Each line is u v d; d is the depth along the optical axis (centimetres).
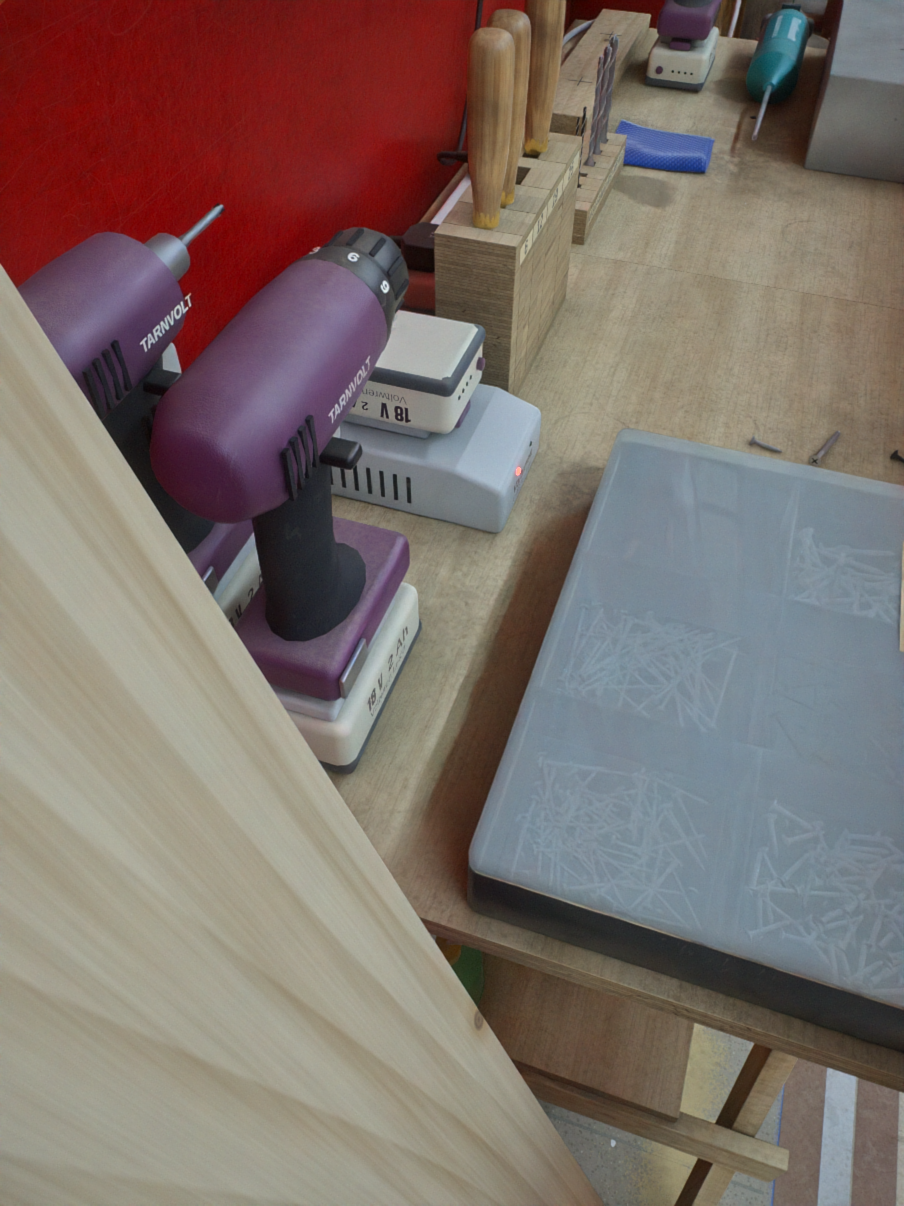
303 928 27.4
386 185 89.6
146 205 55.3
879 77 95.4
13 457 17.8
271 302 37.6
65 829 19.2
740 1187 104.0
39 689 18.5
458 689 56.1
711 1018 44.0
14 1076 18.3
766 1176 82.4
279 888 26.2
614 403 74.9
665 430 72.6
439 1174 36.8
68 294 38.4
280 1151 26.7
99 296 39.1
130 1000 21.1
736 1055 113.2
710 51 116.9
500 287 65.3
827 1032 43.2
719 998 44.2
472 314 67.6
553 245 74.1
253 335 36.0
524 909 44.3
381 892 31.6
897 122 97.1
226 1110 24.4
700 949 41.3
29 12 43.3
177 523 50.0
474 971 82.3
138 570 20.8
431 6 89.0
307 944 27.6
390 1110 32.8
